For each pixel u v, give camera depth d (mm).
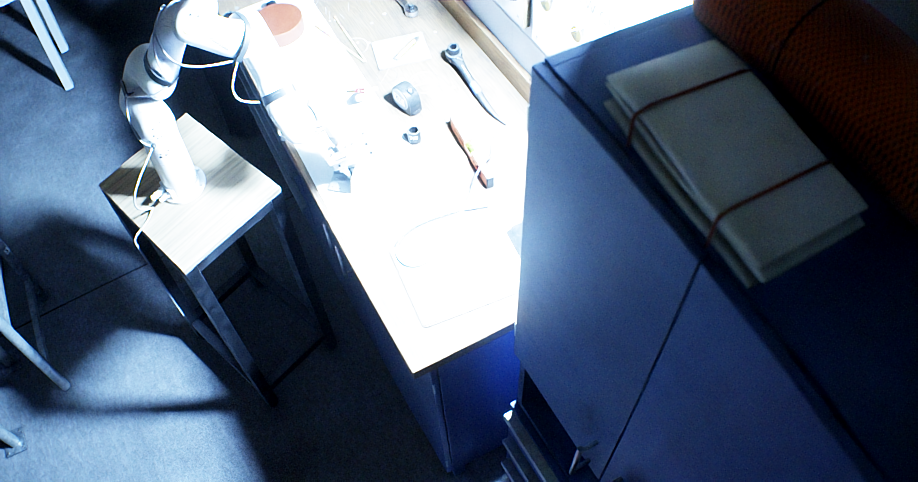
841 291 736
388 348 2232
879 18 768
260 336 2711
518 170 1928
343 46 2195
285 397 2578
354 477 2417
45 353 2490
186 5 1499
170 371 2634
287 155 2505
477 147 1973
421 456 2455
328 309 2768
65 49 3655
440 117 2034
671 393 960
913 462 627
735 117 790
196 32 1504
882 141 727
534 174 1071
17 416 2521
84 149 3254
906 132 704
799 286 741
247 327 2732
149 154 1715
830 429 656
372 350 2674
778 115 793
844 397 671
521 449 1959
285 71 1665
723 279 751
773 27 809
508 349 1798
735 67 835
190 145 2017
